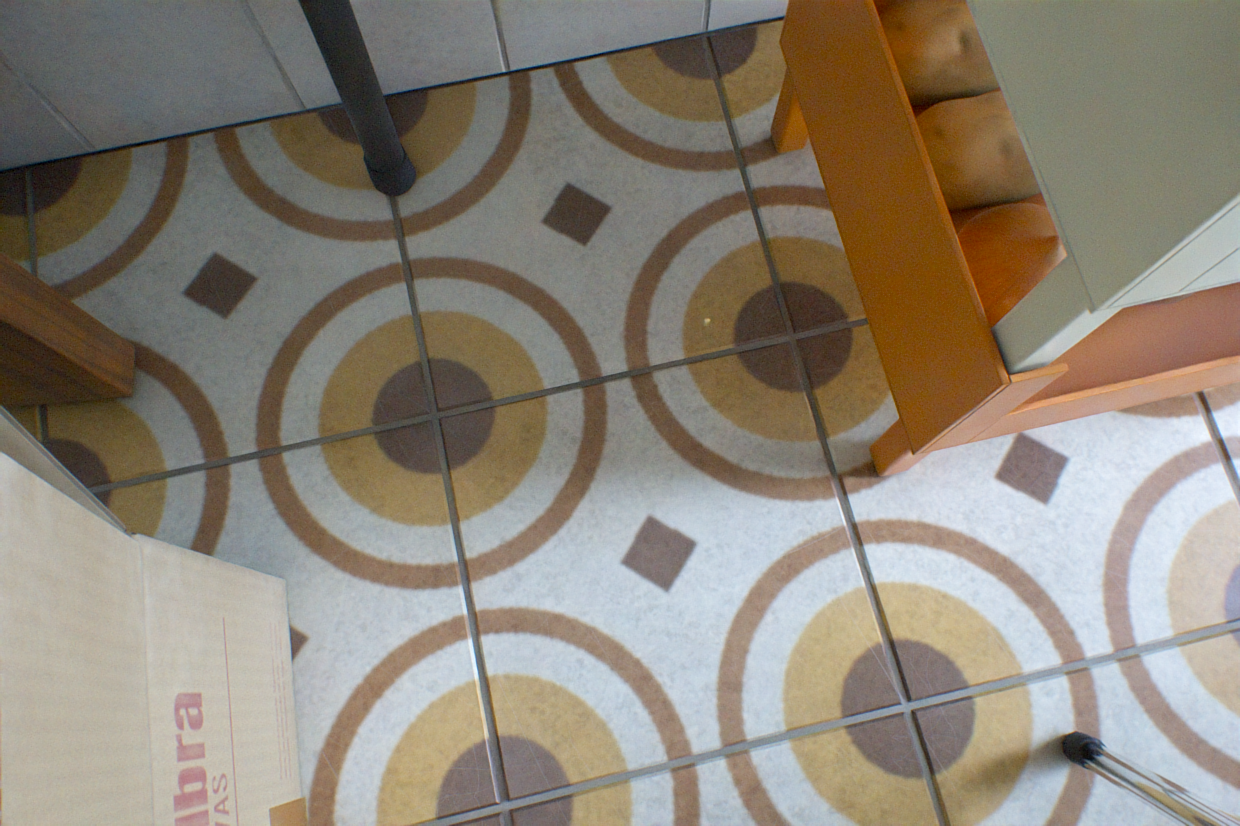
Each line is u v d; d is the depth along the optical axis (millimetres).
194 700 442
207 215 669
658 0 666
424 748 572
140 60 608
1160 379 481
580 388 636
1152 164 281
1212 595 599
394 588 598
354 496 614
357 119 585
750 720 577
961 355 438
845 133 523
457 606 595
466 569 604
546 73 703
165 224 667
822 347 645
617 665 586
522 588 598
